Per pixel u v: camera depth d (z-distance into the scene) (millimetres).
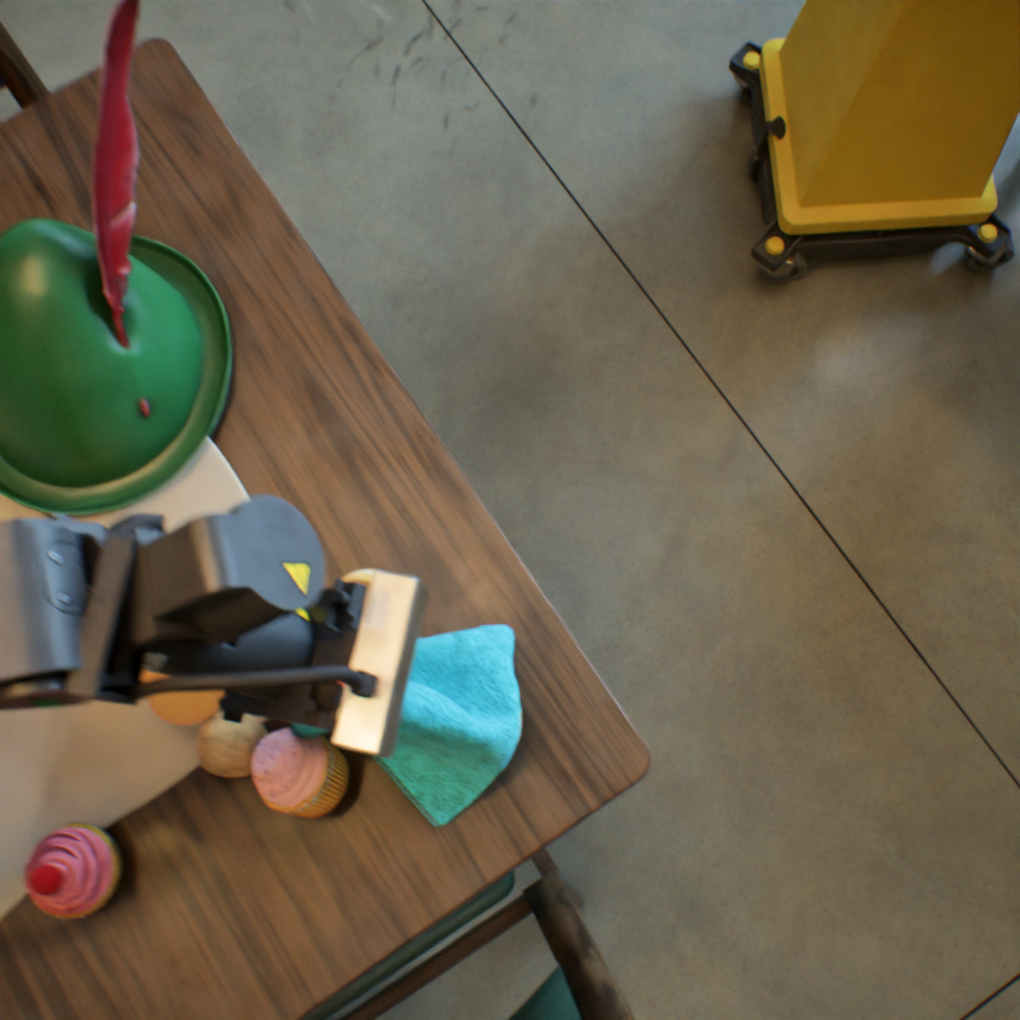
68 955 803
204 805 827
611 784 822
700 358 1706
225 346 911
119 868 798
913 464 1654
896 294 1724
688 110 1816
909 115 1421
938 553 1619
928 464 1653
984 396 1677
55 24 1895
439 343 1725
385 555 871
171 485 891
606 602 1615
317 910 806
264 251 942
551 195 1784
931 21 1272
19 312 799
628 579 1622
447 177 1798
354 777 829
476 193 1789
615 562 1629
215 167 963
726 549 1629
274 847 818
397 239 1773
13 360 814
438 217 1780
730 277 1739
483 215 1779
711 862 1519
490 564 867
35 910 812
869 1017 1464
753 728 1563
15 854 821
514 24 1868
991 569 1610
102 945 804
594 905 1510
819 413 1678
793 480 1653
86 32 1889
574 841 1532
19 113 983
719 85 1827
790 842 1523
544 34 1861
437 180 1797
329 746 793
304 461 893
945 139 1469
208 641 526
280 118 1835
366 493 885
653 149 1800
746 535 1634
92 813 827
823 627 1596
